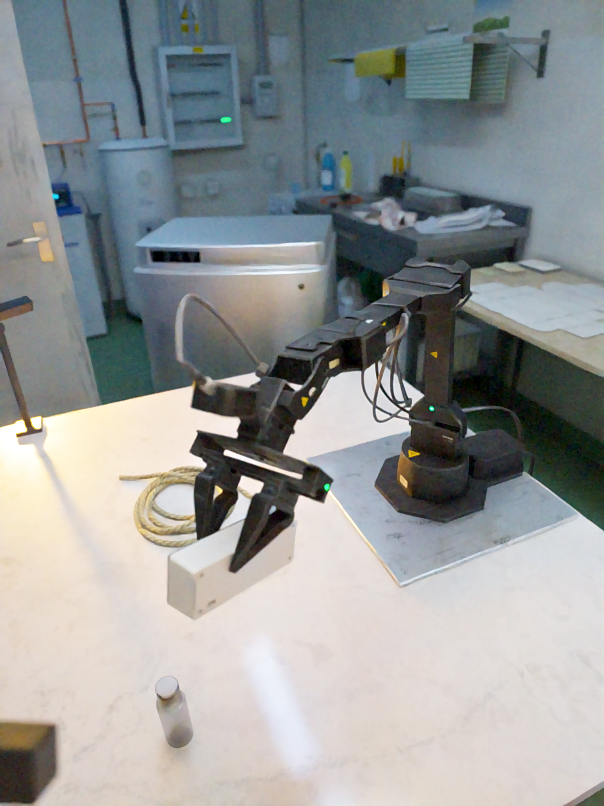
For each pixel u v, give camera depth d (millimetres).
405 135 3118
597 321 1776
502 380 2829
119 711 686
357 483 1066
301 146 4323
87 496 1075
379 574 874
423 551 901
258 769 620
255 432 511
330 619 802
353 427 1263
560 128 2161
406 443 1034
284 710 682
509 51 2300
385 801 585
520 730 646
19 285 1975
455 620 790
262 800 591
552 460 2394
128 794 599
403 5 2862
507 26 2275
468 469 1026
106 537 971
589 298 1969
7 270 1937
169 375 2250
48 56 3429
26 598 853
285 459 506
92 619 815
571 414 2449
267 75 3994
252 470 523
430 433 985
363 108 3454
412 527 952
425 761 620
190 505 1041
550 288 2080
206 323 2096
